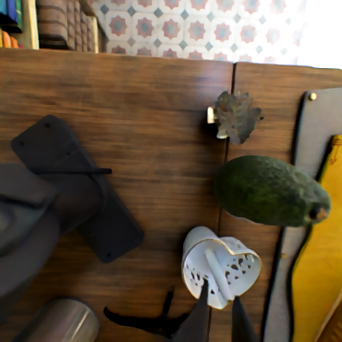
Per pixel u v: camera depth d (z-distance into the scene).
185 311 0.184
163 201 0.161
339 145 0.141
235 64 0.142
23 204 0.059
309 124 0.143
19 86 0.141
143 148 0.152
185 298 0.181
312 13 0.862
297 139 0.148
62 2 0.549
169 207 0.162
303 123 0.143
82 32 0.682
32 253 0.052
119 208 0.150
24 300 0.178
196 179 0.158
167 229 0.166
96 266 0.172
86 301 0.180
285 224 0.075
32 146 0.140
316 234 0.154
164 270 0.174
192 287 0.138
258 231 0.168
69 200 0.099
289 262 0.166
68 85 0.141
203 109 0.147
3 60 0.137
